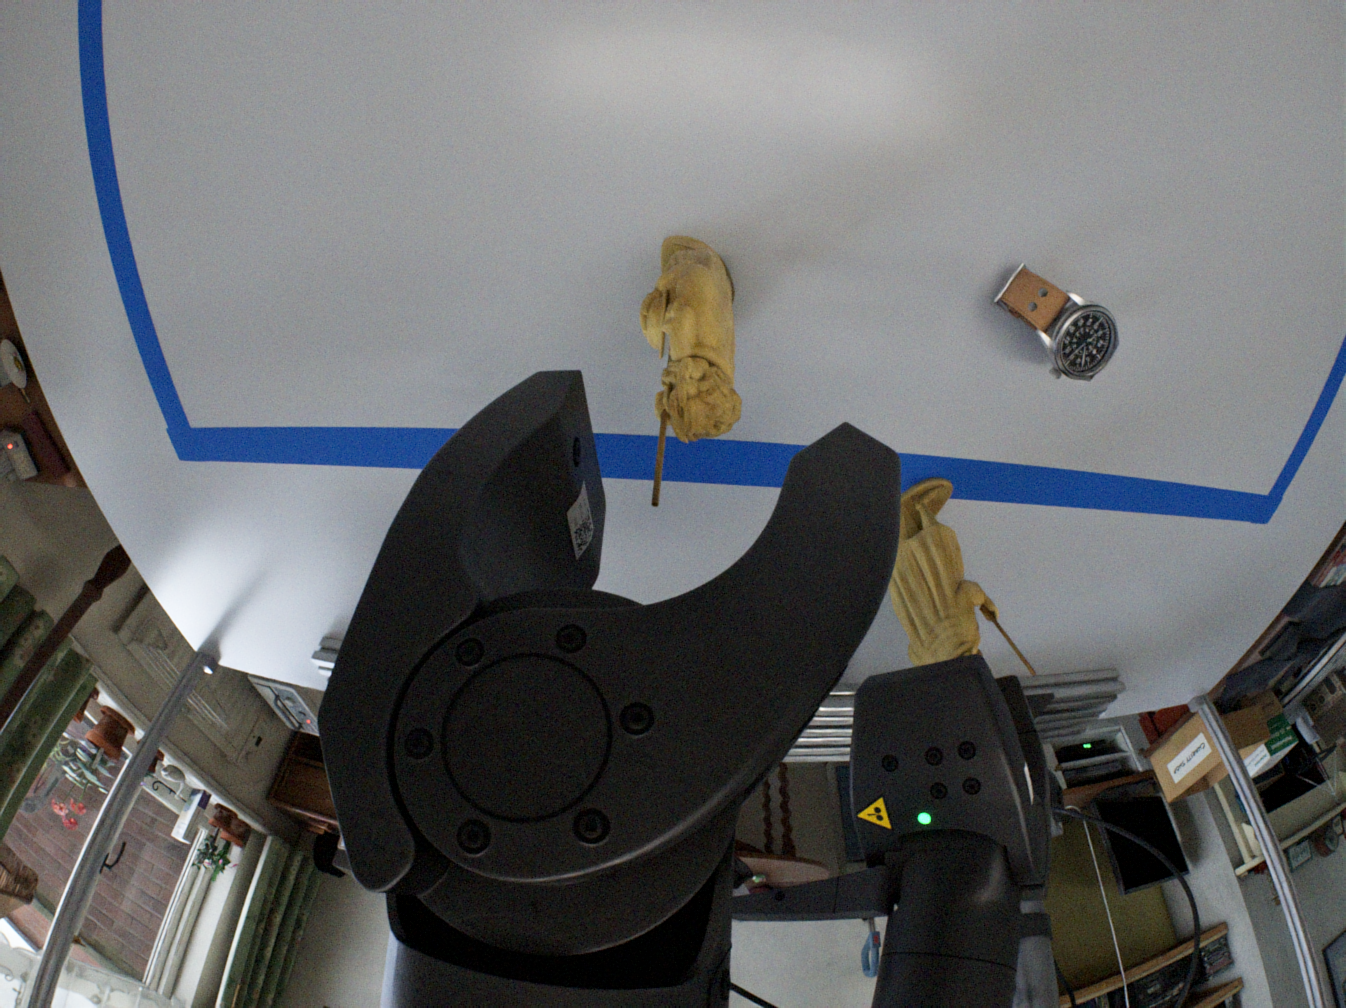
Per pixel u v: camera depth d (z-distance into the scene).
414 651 0.079
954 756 0.192
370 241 0.256
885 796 0.210
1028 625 0.432
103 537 0.967
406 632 0.081
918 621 0.290
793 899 0.216
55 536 0.800
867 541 0.094
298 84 0.195
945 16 0.173
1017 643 0.448
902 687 0.218
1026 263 0.247
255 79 0.188
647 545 0.386
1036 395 0.296
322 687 0.560
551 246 0.261
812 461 0.110
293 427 0.333
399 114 0.213
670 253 0.256
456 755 0.069
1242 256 0.212
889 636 0.441
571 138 0.226
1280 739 0.780
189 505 0.387
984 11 0.167
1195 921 0.195
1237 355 0.254
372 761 0.067
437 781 0.066
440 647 0.080
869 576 0.088
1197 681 0.517
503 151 0.229
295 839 1.730
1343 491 0.310
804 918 0.218
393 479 0.359
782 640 0.079
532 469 0.120
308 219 0.245
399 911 0.073
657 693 0.075
